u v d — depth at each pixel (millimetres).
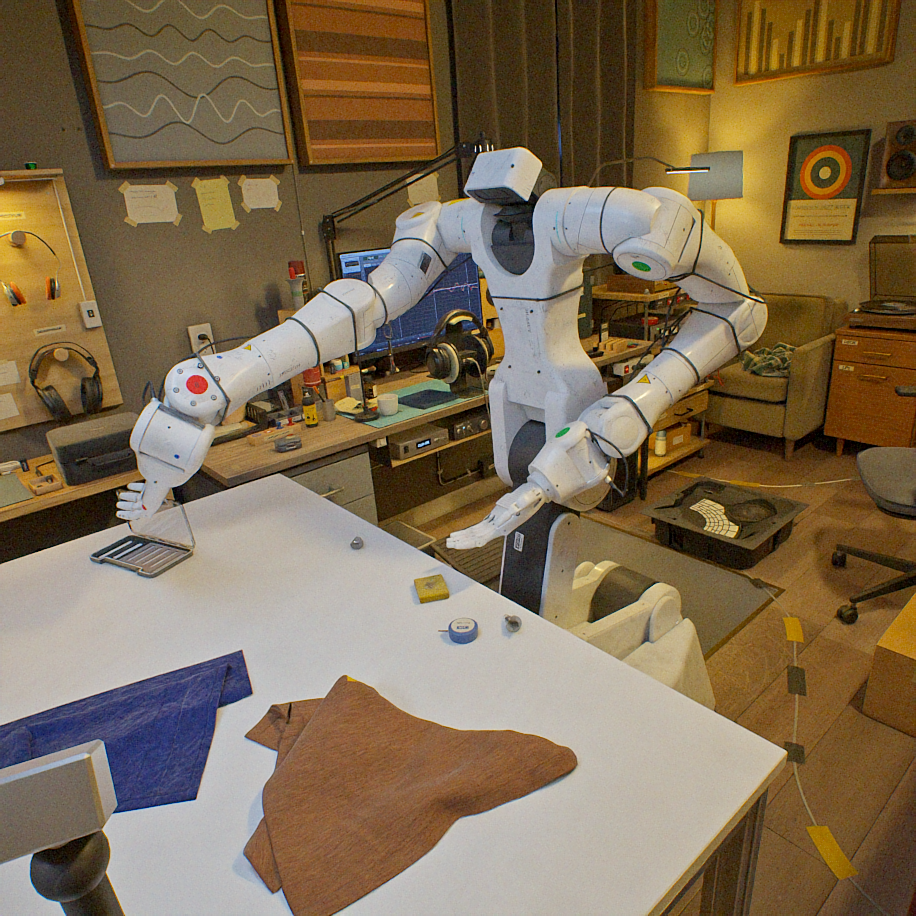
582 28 2898
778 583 2370
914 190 2939
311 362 1055
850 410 3222
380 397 2086
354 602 1028
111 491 2110
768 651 2030
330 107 2213
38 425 1928
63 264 1844
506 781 665
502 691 817
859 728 1716
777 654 2014
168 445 909
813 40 3190
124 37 1778
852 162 3276
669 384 1086
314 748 693
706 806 642
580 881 581
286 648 930
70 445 1654
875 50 3017
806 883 1344
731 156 3472
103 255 1933
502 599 1007
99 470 1711
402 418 2030
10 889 607
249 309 2265
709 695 1633
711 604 2282
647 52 3238
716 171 3498
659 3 3160
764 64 3392
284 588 1082
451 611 987
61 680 896
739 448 3605
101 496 2093
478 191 1071
